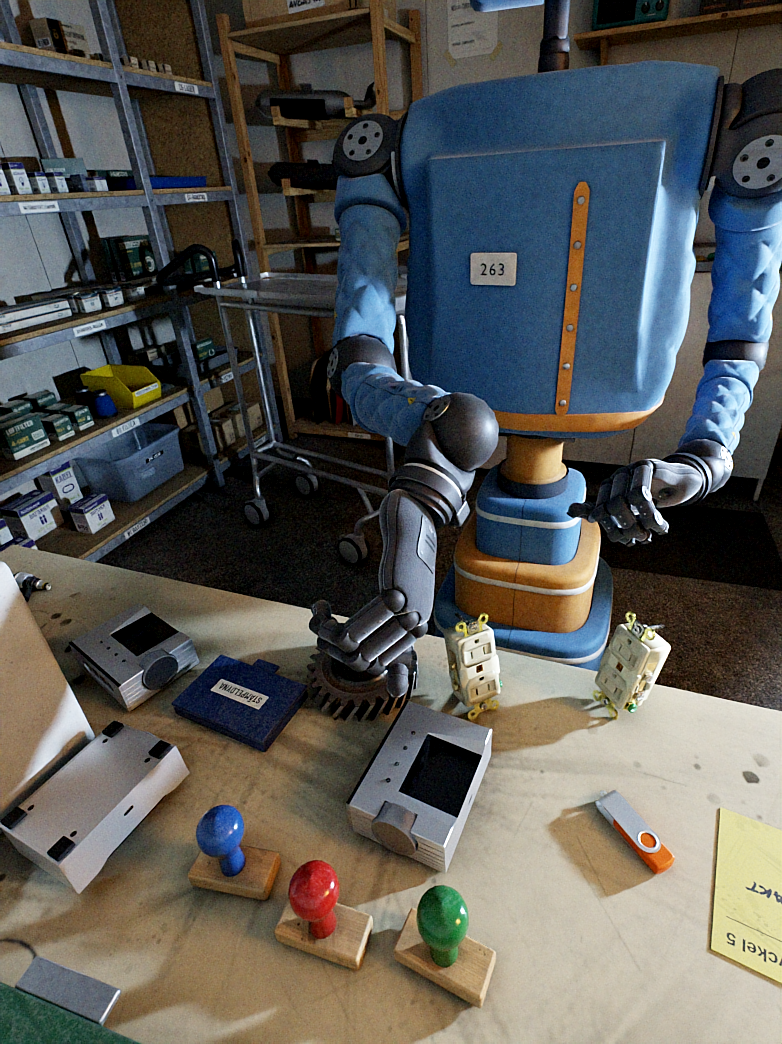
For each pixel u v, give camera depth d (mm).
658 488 632
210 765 494
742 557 1935
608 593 1119
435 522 481
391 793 421
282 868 415
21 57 1571
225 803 462
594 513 604
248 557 2115
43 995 306
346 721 527
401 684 446
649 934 366
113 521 2168
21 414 1840
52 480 2192
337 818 446
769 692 1443
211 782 479
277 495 2536
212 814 379
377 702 524
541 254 728
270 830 440
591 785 458
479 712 521
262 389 2250
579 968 353
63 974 314
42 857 395
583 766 473
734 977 344
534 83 665
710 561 1927
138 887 409
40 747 462
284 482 2646
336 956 353
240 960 367
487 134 709
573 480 1040
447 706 535
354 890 399
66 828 408
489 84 692
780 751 475
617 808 429
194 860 424
